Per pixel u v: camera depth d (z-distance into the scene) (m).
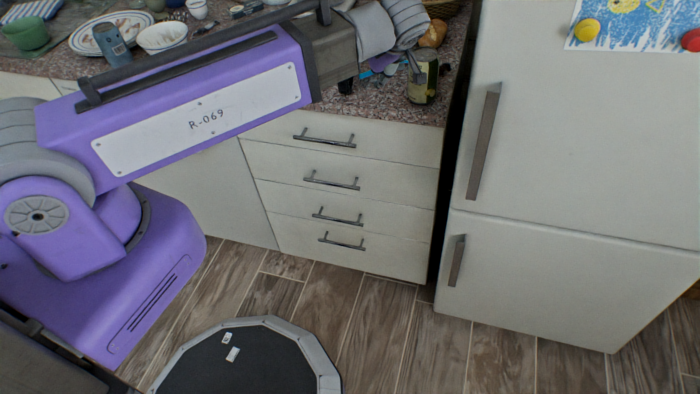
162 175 1.492
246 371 1.222
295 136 1.062
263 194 1.384
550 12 0.639
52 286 0.535
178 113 0.494
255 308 1.628
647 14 0.601
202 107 0.505
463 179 0.962
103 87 0.475
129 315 0.527
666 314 1.472
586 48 0.662
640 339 1.425
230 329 1.312
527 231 1.030
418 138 0.998
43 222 0.447
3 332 0.411
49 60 1.228
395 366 1.438
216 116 0.522
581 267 1.072
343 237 1.436
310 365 1.218
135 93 0.488
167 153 0.521
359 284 1.656
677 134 0.725
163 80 0.497
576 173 0.853
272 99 0.548
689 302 1.493
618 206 0.885
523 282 1.200
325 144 1.111
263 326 1.309
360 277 1.676
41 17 1.402
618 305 1.146
